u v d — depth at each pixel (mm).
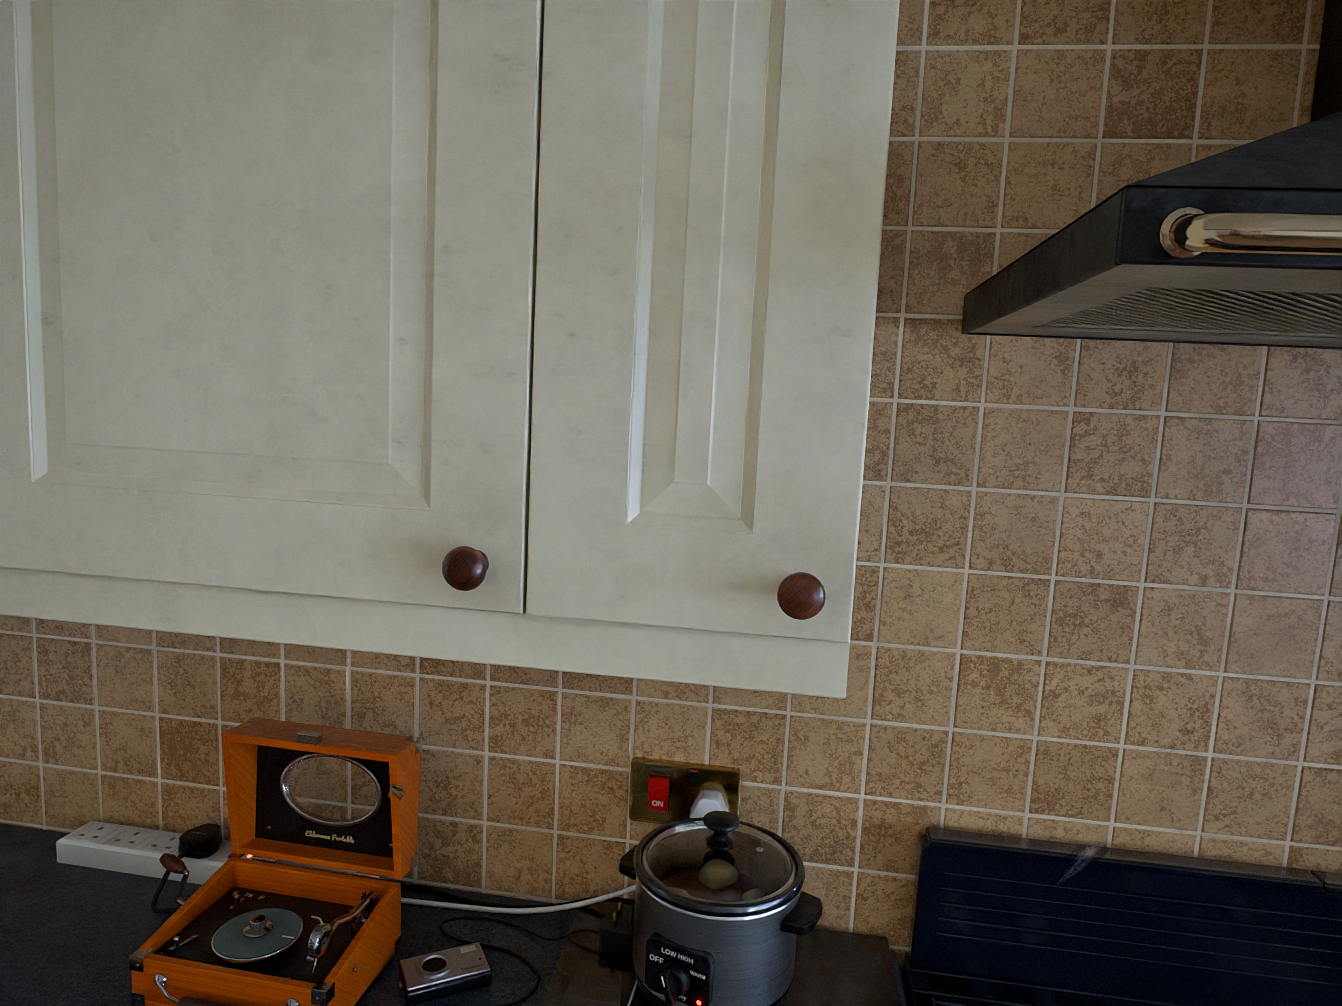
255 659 1189
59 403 831
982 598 1025
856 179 689
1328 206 482
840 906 1099
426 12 734
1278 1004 989
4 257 816
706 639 775
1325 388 941
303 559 805
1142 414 975
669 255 725
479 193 738
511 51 719
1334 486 951
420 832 1180
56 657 1238
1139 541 990
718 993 878
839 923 1102
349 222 759
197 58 763
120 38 772
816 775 1083
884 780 1070
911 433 1015
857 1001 962
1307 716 986
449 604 788
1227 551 977
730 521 746
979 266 982
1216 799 1011
